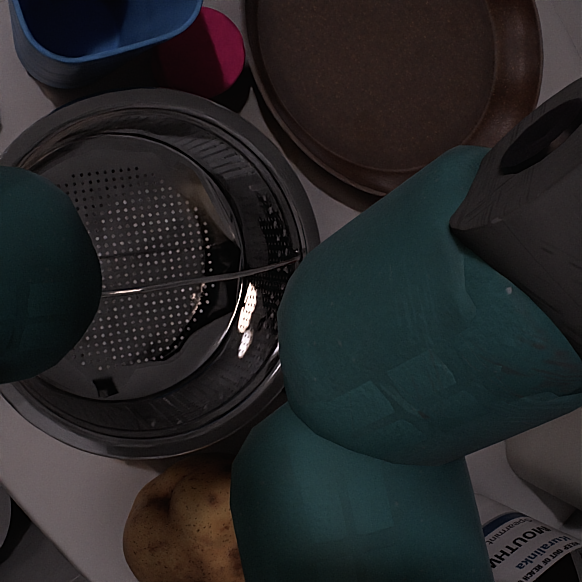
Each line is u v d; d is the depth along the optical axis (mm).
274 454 70
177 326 349
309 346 65
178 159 345
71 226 79
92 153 329
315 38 362
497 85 407
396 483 66
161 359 347
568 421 389
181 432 282
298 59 359
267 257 333
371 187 358
